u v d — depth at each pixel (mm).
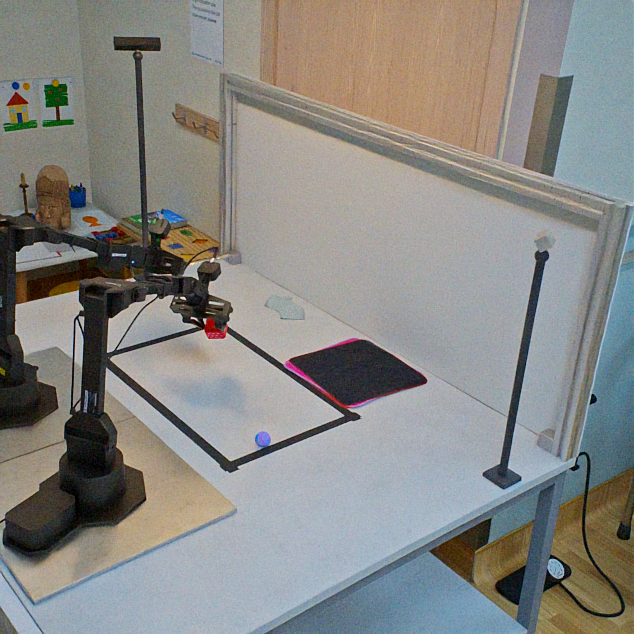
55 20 3862
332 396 2246
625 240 1849
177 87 3417
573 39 2068
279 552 1738
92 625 1560
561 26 2055
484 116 2265
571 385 1995
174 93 3445
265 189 2787
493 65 2209
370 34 2535
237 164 2875
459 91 2327
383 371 2373
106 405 2153
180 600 1617
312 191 2606
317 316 2665
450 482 1967
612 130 2299
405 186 2301
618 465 3066
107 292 1687
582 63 2121
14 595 1620
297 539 1774
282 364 2393
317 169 2563
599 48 2138
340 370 2366
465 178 2138
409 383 2324
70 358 2347
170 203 3679
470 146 2339
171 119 3510
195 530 1779
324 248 2626
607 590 2762
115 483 1803
